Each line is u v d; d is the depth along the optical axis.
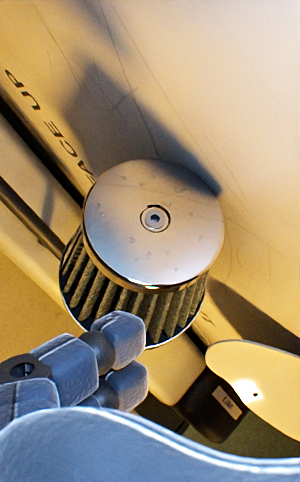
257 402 0.357
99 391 0.142
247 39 0.120
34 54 0.233
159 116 0.186
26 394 0.110
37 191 0.359
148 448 0.063
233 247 0.236
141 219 0.188
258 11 0.110
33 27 0.209
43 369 0.121
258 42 0.118
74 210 0.382
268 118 0.138
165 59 0.153
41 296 1.174
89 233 0.181
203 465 0.060
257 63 0.124
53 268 0.382
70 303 0.236
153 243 0.183
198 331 0.497
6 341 1.150
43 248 0.373
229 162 0.174
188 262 0.182
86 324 0.242
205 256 0.185
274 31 0.111
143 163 0.199
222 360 0.326
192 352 0.502
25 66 0.255
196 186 0.199
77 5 0.167
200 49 0.137
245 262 0.240
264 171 0.161
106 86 0.201
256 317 0.302
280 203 0.170
